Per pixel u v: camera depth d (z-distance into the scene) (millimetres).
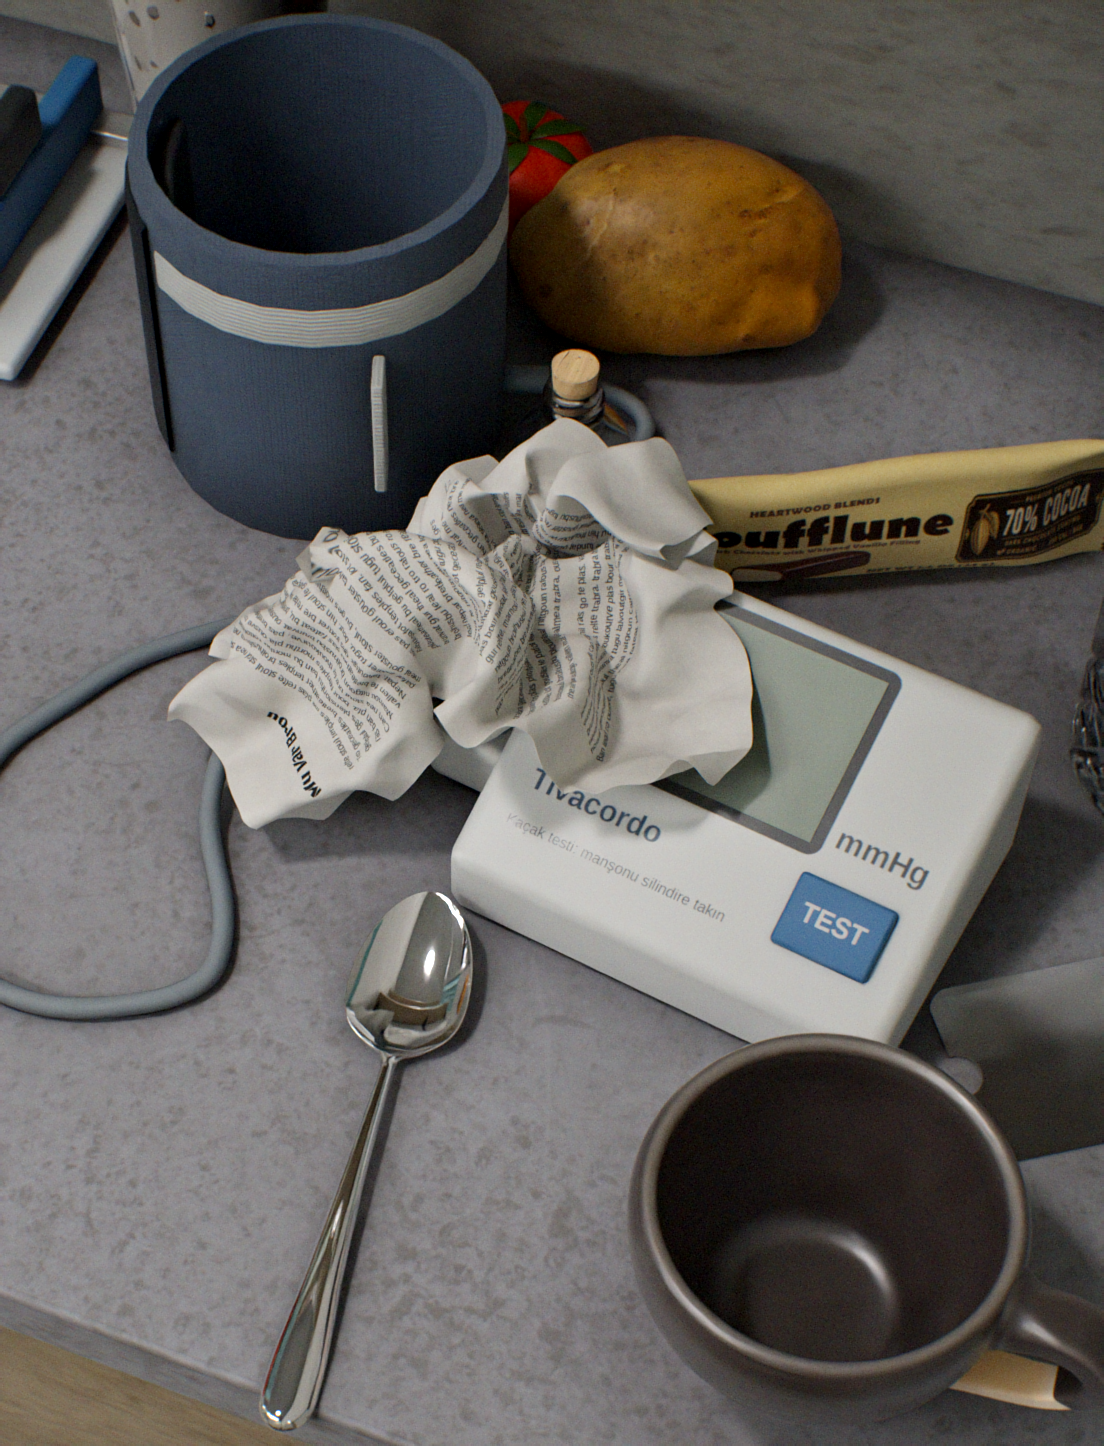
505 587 821
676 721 844
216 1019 857
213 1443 896
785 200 967
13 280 1026
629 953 843
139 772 912
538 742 807
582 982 863
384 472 919
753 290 970
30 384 1013
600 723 844
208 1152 831
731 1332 713
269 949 872
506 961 868
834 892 825
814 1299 793
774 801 837
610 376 1011
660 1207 759
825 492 903
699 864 839
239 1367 791
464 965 855
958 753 829
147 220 886
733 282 966
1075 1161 825
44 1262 811
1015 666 932
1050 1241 810
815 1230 804
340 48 934
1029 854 888
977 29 957
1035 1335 715
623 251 964
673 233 959
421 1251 811
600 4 1012
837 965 820
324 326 879
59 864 891
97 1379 891
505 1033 853
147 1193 823
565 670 837
